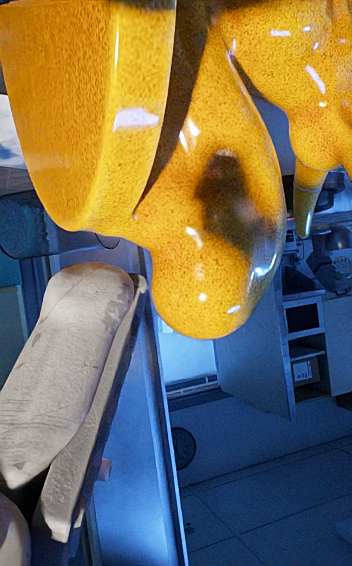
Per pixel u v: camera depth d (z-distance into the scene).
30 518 0.052
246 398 3.216
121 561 0.905
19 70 0.170
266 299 2.808
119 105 0.113
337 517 2.859
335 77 0.185
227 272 0.151
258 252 0.156
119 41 0.106
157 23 0.109
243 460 3.671
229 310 0.154
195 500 3.280
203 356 5.867
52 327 0.060
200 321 0.155
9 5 0.053
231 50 0.163
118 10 0.104
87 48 0.118
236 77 0.154
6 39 0.179
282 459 3.741
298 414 3.852
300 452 3.825
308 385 3.804
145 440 0.922
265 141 0.157
